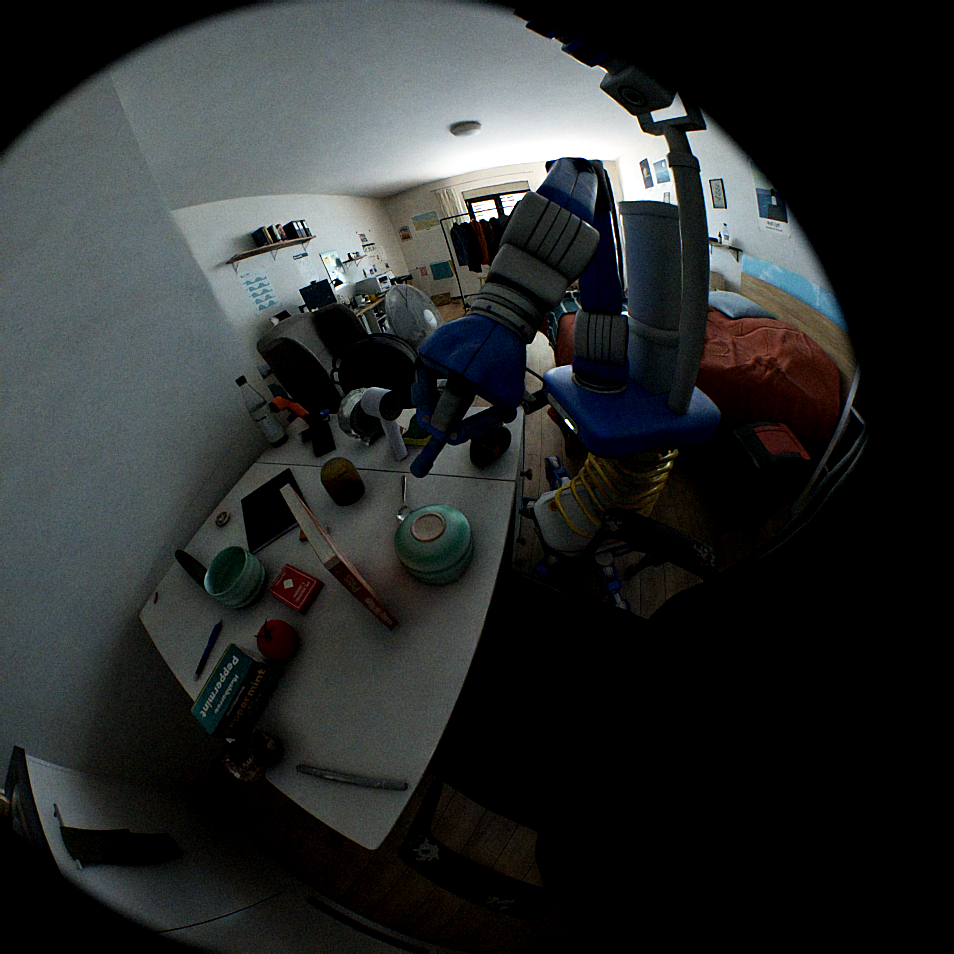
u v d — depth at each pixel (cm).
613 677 34.4
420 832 18.3
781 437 31.4
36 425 35.3
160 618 54.1
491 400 19.7
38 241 18.9
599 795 14.6
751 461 42.5
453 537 36.7
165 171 78.1
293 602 44.3
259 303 240.3
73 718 33.8
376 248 394.8
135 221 39.9
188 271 60.5
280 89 46.4
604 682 34.7
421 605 38.7
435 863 12.9
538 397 25.1
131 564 59.7
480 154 204.4
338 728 29.0
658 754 12.1
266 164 135.4
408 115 103.3
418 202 370.2
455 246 321.5
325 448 76.3
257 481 81.1
